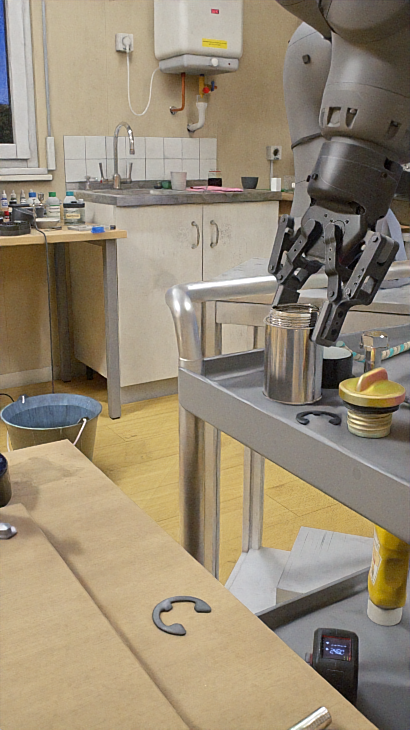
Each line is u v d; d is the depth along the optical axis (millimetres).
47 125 2932
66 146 2999
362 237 576
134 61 3075
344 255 589
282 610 828
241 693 361
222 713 348
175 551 494
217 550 1243
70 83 2950
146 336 2850
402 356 766
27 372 3168
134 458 2415
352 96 559
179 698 357
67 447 670
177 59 2950
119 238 2677
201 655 389
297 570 1329
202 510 695
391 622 819
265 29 3385
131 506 557
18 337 3112
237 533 1935
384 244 555
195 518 691
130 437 2596
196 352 646
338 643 673
